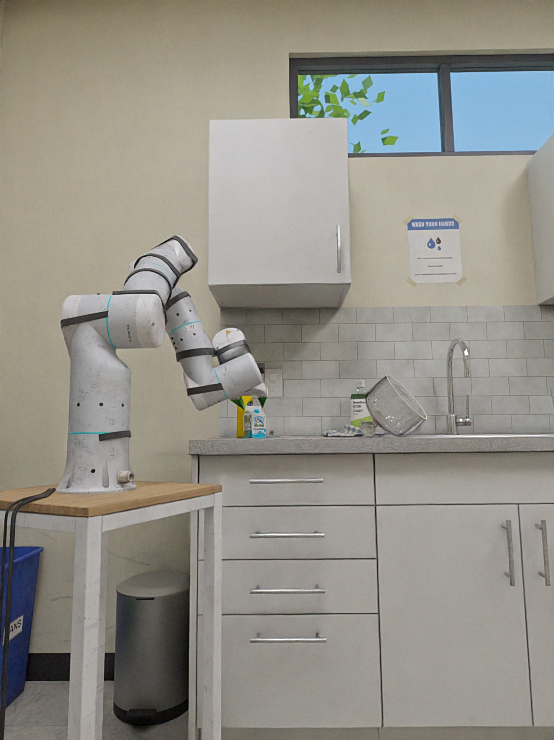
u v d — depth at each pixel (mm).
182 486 1091
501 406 1970
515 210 2071
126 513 860
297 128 1770
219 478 1376
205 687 1054
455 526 1353
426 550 1346
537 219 2006
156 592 1629
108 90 2158
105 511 817
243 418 1779
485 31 2173
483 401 1973
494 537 1349
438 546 1347
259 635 1312
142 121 2139
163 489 1035
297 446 1345
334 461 1378
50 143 2131
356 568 1343
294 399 1982
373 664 1312
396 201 2082
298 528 1357
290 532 1356
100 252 2068
